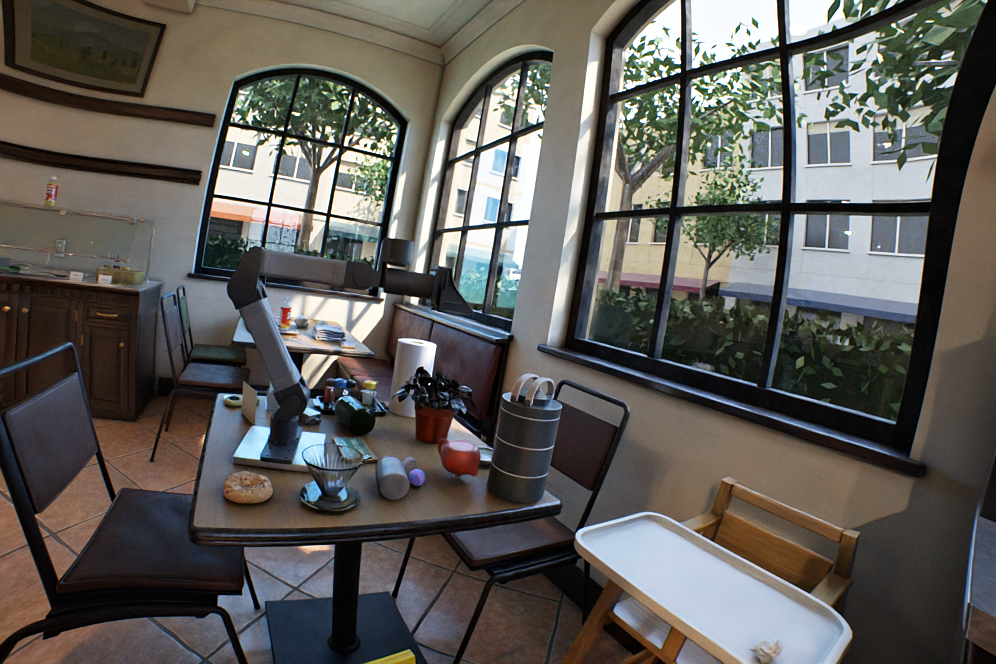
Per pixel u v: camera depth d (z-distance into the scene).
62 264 2.292
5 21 1.961
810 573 0.672
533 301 2.012
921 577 0.627
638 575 0.647
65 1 2.061
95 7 2.119
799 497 0.878
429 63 3.440
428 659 1.106
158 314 2.717
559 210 1.910
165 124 2.533
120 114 2.325
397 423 1.252
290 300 3.193
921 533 0.633
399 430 1.196
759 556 0.787
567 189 1.873
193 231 2.774
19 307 1.757
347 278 0.882
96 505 1.342
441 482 0.915
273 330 0.861
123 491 0.899
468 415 2.368
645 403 1.385
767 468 0.978
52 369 1.880
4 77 1.960
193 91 2.589
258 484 0.695
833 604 0.546
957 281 0.629
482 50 2.849
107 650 0.830
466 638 1.009
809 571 0.675
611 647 1.226
